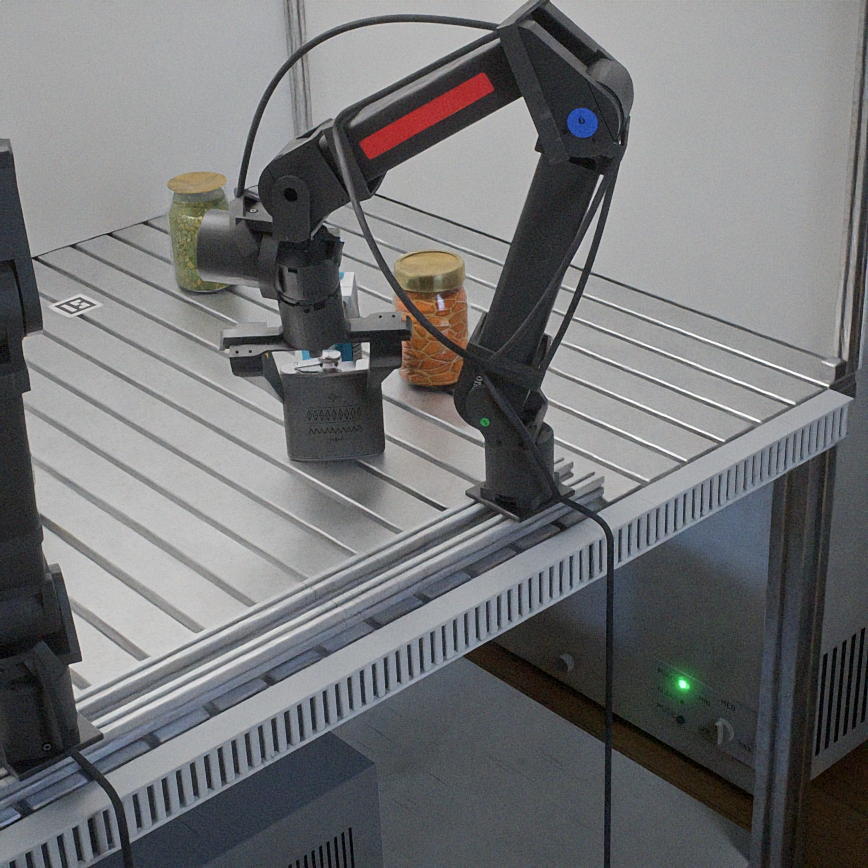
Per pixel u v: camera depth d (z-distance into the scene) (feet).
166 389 5.892
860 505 7.724
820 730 8.181
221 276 4.820
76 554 4.969
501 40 4.237
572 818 7.151
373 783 5.959
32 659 3.911
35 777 4.017
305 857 5.843
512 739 7.625
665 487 5.193
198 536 5.031
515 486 4.906
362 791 5.933
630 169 6.294
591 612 8.679
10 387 3.464
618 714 8.803
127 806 4.056
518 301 4.641
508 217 6.898
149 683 4.352
